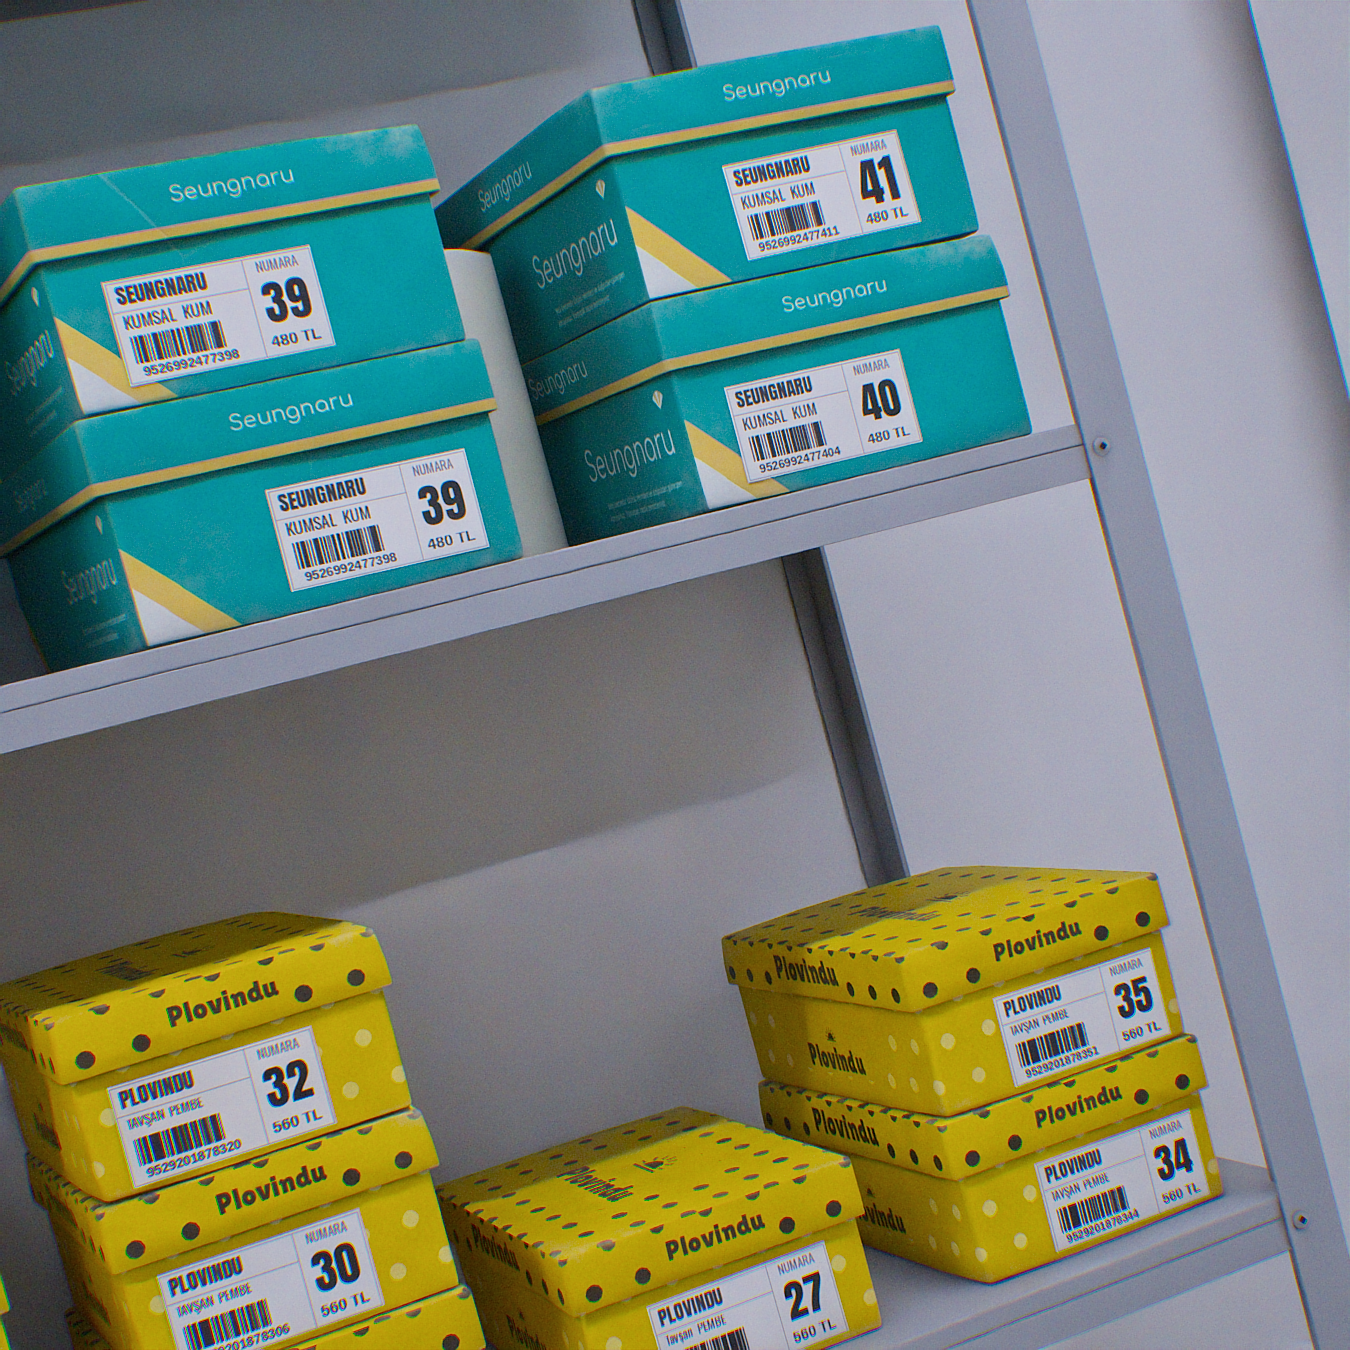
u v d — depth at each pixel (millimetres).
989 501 1302
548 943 1624
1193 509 1815
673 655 1665
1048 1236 1323
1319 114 1757
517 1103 1611
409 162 1226
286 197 1202
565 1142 1621
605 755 1645
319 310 1208
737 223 1283
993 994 1316
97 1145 1156
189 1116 1171
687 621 1670
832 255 1301
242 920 1376
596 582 1223
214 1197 1173
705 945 1663
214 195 1188
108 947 1525
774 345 1282
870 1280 1287
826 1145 1437
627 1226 1255
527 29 1652
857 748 1698
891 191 1314
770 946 1438
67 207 1162
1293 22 1755
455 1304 1210
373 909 1584
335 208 1211
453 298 1234
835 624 1679
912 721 1725
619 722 1649
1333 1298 1347
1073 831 1765
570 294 1360
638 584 1231
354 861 1582
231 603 1182
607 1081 1633
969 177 1764
